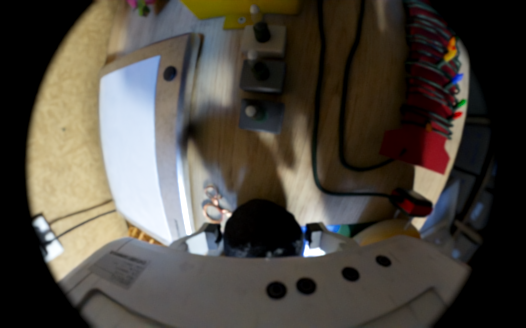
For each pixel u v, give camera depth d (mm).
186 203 142
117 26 100
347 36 79
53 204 80
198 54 106
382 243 54
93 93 128
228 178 141
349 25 74
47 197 71
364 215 126
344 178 119
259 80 92
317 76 97
